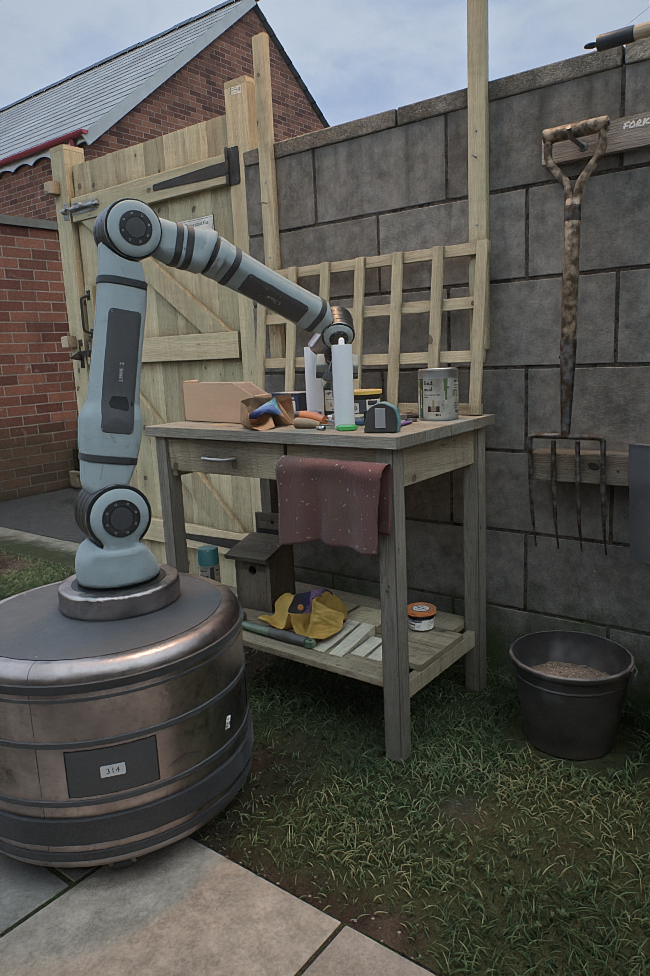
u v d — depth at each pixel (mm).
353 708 1946
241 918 1237
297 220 2228
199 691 1365
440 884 1288
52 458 5427
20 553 3696
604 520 1709
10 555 3673
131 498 1488
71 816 1285
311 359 1979
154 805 1316
